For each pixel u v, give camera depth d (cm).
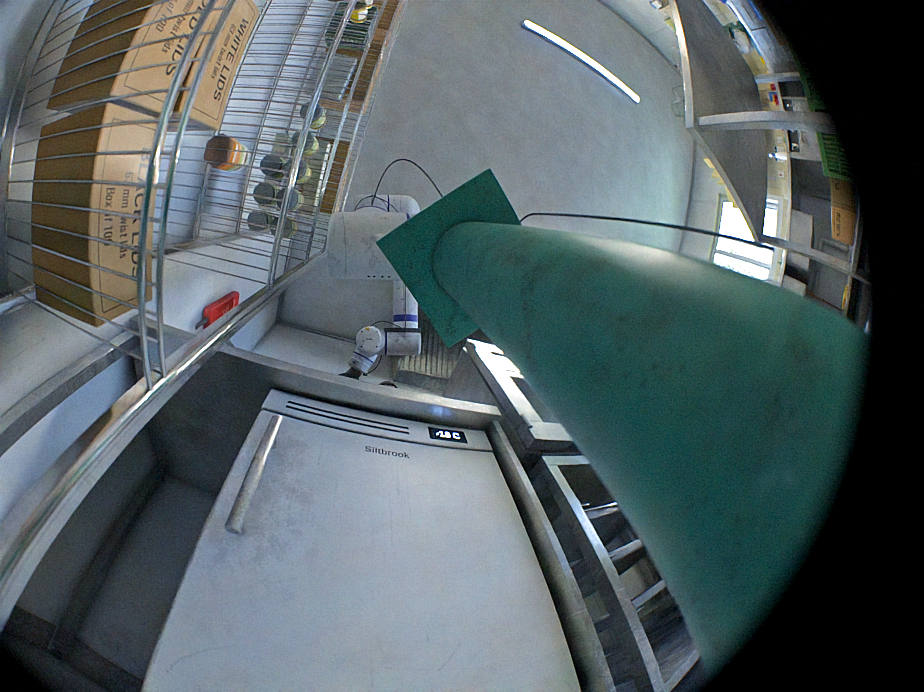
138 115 18.6
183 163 62.3
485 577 28.3
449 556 32.0
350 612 21.7
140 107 18.8
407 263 45.5
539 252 17.7
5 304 17.7
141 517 57.1
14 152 13.1
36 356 27.4
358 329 234.9
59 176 15.5
